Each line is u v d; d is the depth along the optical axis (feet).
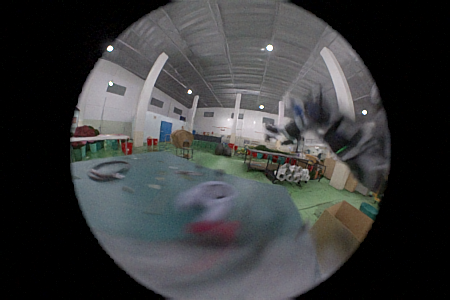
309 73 8.788
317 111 0.267
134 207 0.270
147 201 0.405
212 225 0.232
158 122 17.975
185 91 29.125
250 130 44.584
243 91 27.590
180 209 0.496
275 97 25.869
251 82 21.363
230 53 11.040
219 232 0.188
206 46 8.686
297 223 0.392
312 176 5.795
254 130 44.148
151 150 9.484
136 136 8.920
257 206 0.688
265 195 0.887
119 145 6.690
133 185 0.460
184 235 0.290
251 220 0.510
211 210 0.469
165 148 12.864
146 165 0.981
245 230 0.411
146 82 7.029
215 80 22.606
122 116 11.505
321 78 7.586
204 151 16.538
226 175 1.387
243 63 13.962
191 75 19.195
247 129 44.838
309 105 0.348
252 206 0.688
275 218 0.509
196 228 0.317
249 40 6.678
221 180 1.179
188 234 0.307
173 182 0.837
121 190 0.297
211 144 21.020
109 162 0.413
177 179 0.931
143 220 0.234
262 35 4.758
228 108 45.302
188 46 7.570
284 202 0.723
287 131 0.602
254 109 41.567
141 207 0.316
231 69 16.847
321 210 2.097
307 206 2.822
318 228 0.746
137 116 8.145
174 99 35.669
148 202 0.402
